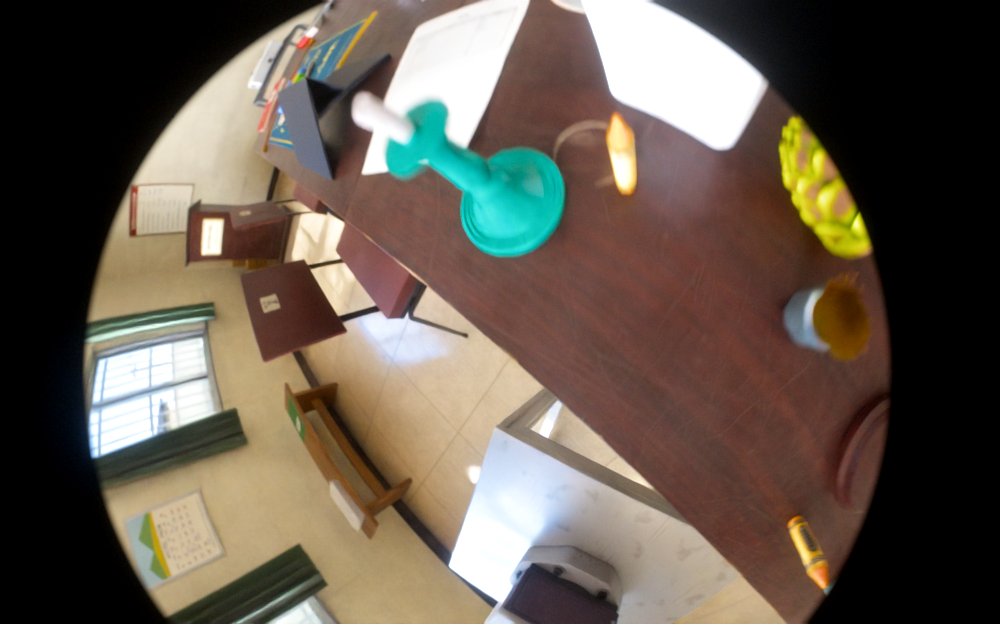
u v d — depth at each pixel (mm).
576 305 194
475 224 214
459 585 1500
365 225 307
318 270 1832
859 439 67
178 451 942
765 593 122
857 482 62
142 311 1224
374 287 720
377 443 1808
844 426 83
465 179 140
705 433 158
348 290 1619
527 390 1068
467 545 572
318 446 1456
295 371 2135
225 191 1813
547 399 604
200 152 1198
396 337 1431
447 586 1458
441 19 159
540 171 172
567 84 141
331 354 1928
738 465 144
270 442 1534
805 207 63
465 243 234
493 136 190
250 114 1355
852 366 76
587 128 149
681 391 164
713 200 119
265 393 1778
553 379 218
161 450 841
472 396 1227
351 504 1330
